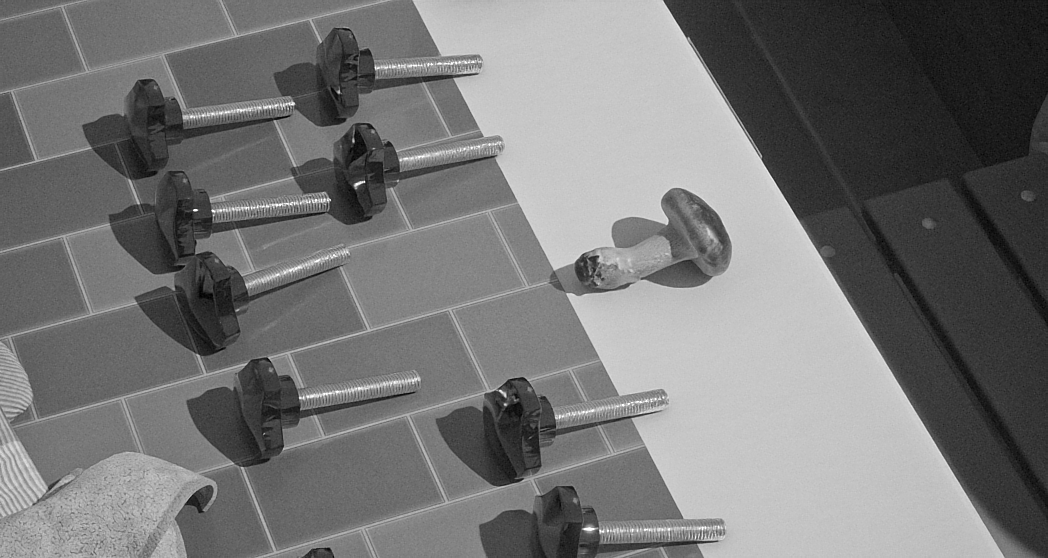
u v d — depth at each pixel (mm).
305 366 953
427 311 973
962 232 1411
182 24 1073
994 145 2043
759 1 2194
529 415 902
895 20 2174
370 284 981
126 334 961
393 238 997
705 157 1032
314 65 1059
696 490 922
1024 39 1948
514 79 1058
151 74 1053
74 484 873
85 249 988
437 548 901
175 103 1009
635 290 984
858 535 911
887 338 1359
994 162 2051
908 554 906
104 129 1031
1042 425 1323
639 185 1021
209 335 950
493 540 904
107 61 1057
